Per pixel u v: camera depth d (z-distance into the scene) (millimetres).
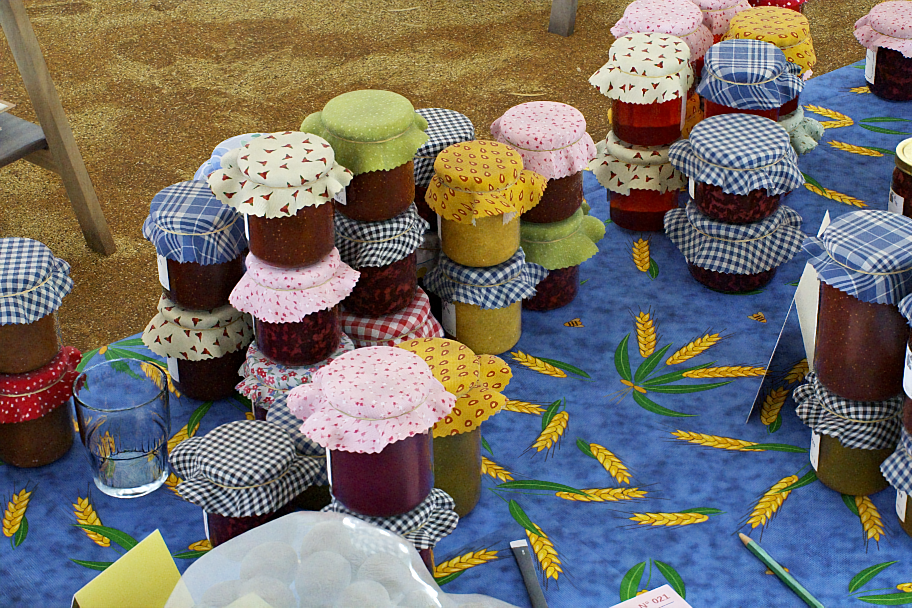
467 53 4071
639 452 1649
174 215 1630
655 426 1679
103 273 3395
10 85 3995
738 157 1770
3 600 1513
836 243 1495
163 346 1685
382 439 1387
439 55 4066
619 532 1564
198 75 4014
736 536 1557
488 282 1720
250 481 1491
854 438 1552
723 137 1799
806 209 1971
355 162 1606
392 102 1633
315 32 4169
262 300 1596
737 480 1615
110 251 3445
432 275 1758
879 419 1549
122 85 3984
